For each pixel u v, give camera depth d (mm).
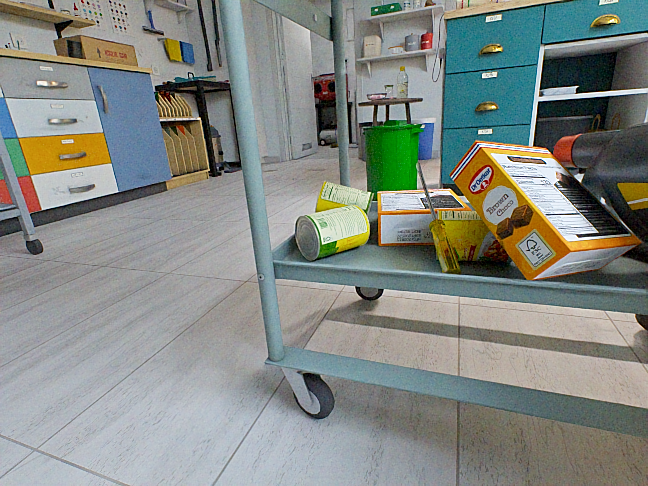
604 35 1504
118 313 955
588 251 387
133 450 537
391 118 3831
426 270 509
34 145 1901
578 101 2001
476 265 513
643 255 493
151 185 2729
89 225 1938
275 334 533
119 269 1268
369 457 499
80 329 889
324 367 527
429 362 679
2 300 1087
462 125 1801
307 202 2099
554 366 645
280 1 540
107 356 772
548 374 627
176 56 3502
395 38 3570
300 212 1879
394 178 1871
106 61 2338
